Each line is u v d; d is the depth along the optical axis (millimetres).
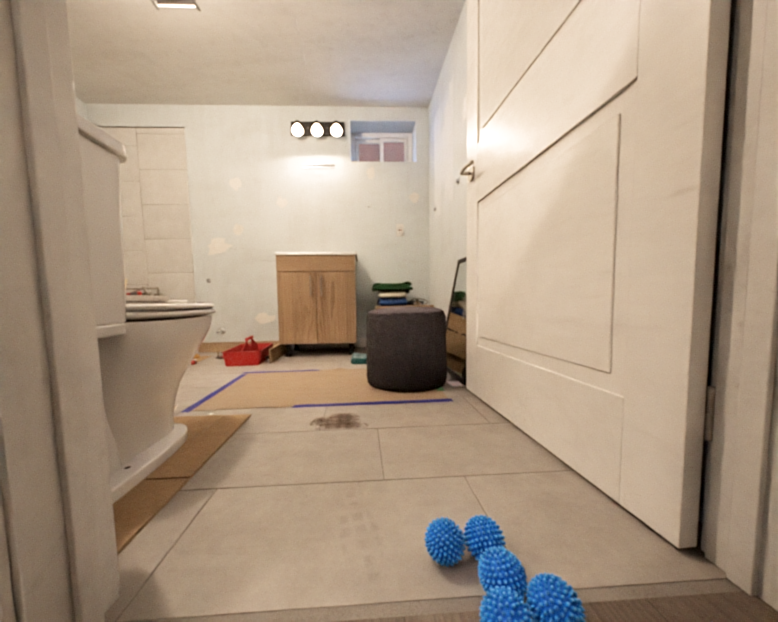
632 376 590
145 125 2627
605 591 457
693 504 510
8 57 333
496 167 1107
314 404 1305
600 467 674
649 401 558
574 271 740
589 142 683
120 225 595
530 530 577
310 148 2713
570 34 728
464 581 476
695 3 468
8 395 325
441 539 490
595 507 636
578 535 563
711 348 562
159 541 569
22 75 341
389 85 2448
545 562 507
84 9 1769
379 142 2971
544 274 854
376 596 455
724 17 452
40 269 358
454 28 1944
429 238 2828
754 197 428
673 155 505
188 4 1770
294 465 824
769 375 418
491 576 432
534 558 515
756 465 433
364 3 1768
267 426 1087
